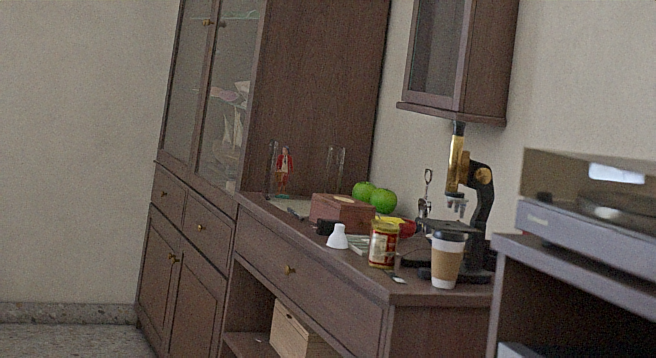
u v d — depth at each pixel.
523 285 1.287
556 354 1.243
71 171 3.568
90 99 3.604
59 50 3.558
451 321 1.638
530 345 1.290
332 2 2.693
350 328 1.733
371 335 1.648
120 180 3.647
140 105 3.686
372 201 2.446
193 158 3.100
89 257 3.591
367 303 1.683
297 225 2.103
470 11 2.077
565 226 1.170
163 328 3.141
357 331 1.703
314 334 2.162
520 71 2.086
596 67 1.837
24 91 3.501
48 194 3.531
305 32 2.655
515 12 2.128
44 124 3.529
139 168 3.680
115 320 3.616
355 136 2.716
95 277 3.599
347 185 2.702
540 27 2.040
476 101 2.078
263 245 2.265
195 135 3.125
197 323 2.748
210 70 3.094
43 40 3.534
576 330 1.324
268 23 2.608
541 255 1.184
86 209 3.589
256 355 2.307
